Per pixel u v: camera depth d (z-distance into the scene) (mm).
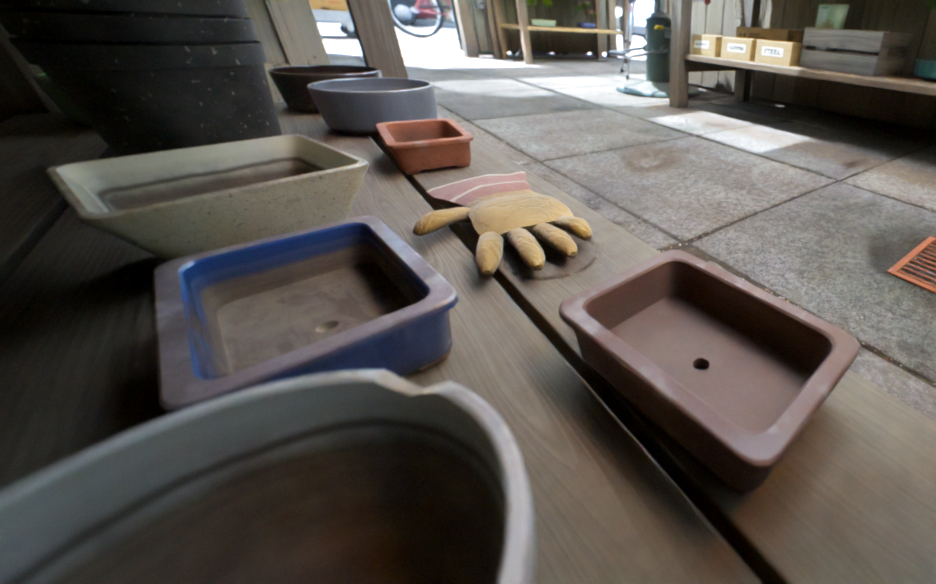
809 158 1340
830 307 613
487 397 231
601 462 202
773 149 1413
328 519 153
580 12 4061
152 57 379
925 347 546
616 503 185
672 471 212
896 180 1186
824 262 732
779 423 174
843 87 1990
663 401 186
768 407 221
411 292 267
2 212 382
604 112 1801
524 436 211
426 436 154
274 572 143
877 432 227
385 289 291
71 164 304
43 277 302
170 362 179
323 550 150
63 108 600
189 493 132
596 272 354
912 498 196
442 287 239
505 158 616
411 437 155
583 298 243
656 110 1917
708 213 893
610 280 262
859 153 1436
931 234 867
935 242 824
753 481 178
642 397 211
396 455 157
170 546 130
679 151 1318
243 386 172
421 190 511
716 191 1016
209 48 406
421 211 437
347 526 154
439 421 150
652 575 162
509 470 118
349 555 150
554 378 247
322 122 732
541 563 163
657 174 1103
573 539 171
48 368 231
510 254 371
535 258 330
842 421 232
